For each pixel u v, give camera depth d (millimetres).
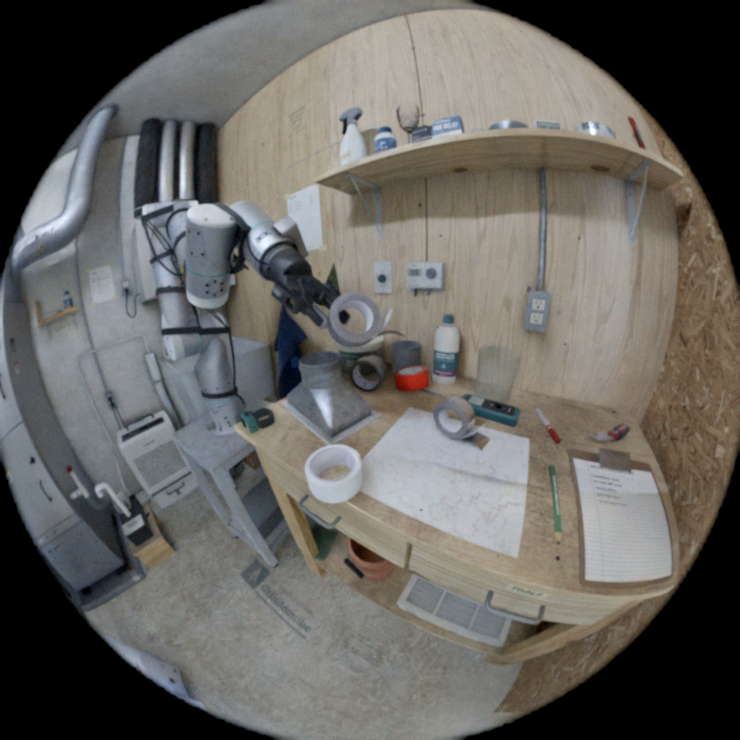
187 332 611
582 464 366
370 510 346
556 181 427
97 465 933
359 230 813
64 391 746
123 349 1069
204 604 659
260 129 872
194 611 609
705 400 188
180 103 610
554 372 610
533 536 266
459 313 723
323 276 987
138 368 1169
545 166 414
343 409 544
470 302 691
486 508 327
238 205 404
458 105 460
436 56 385
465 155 448
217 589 747
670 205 228
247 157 990
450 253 671
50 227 331
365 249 829
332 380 555
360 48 463
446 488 374
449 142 396
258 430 553
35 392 462
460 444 476
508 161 440
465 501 345
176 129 787
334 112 661
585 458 379
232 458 688
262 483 1119
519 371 673
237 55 421
